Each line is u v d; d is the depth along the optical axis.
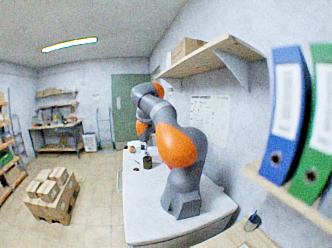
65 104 2.669
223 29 0.578
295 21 0.152
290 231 0.177
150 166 0.932
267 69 0.385
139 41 2.021
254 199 0.458
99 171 2.111
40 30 0.743
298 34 0.172
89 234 0.805
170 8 1.032
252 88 0.493
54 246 0.442
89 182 1.737
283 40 0.254
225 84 0.683
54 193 0.867
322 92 0.077
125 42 2.000
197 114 1.047
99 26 1.260
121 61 2.896
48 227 0.636
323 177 0.066
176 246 0.440
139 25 1.428
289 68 0.138
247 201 0.502
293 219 0.196
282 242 0.181
